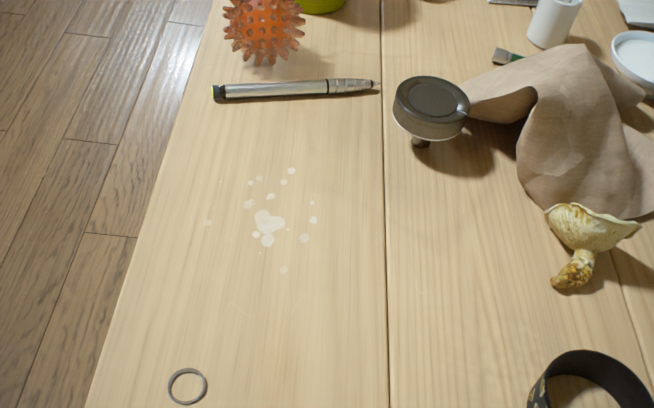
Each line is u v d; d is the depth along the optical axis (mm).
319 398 350
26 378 1102
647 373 390
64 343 1155
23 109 1548
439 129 459
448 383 366
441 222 451
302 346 370
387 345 379
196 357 357
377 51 584
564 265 439
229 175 454
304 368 361
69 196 1385
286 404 345
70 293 1226
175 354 356
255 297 388
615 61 582
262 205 439
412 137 502
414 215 452
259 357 362
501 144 518
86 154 1475
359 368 365
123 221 1359
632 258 452
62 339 1160
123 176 1445
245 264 404
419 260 425
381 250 426
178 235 412
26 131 1499
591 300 421
